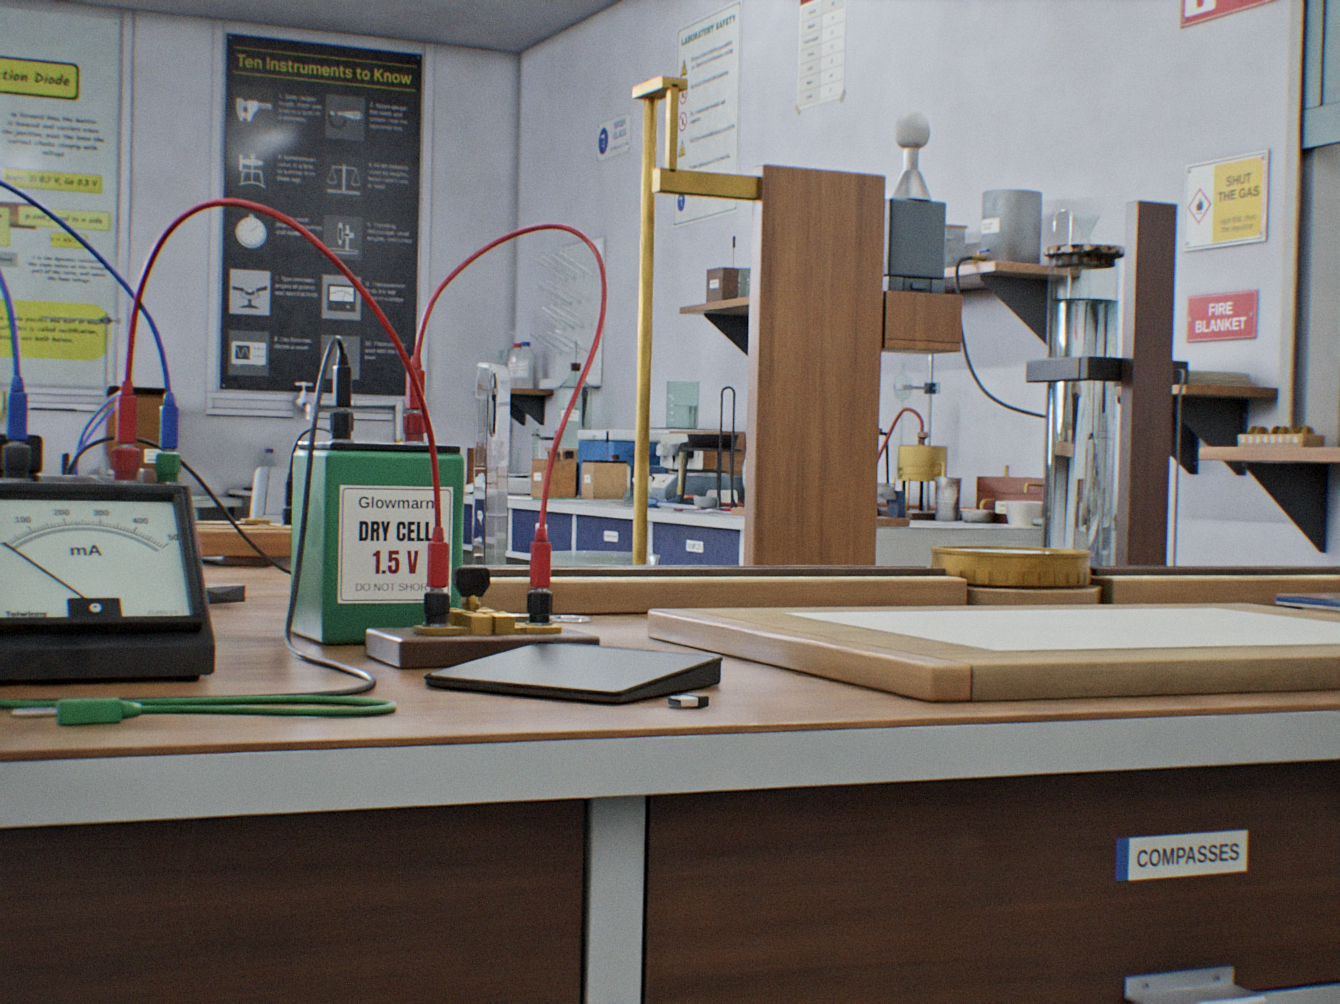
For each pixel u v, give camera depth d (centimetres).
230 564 168.8
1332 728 87.1
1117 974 85.0
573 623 117.2
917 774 78.4
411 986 72.1
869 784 79.8
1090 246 183.7
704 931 76.9
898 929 80.5
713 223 593.5
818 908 78.9
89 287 688.5
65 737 67.6
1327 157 362.4
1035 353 440.5
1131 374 177.4
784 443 168.7
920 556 385.3
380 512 102.3
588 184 685.8
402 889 71.9
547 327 720.6
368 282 729.0
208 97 703.6
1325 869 89.6
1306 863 89.1
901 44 495.0
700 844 76.7
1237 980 87.7
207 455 707.3
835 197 170.0
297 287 718.3
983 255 427.7
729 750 75.0
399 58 731.2
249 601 130.0
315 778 68.5
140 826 68.0
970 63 466.1
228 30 705.8
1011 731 80.2
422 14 688.0
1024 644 93.2
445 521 103.8
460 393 745.2
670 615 107.7
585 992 75.1
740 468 568.1
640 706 79.8
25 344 680.3
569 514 519.0
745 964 77.7
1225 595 146.6
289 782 68.1
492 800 71.2
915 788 80.6
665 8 627.9
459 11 682.0
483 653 93.0
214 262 705.5
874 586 134.4
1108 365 178.4
